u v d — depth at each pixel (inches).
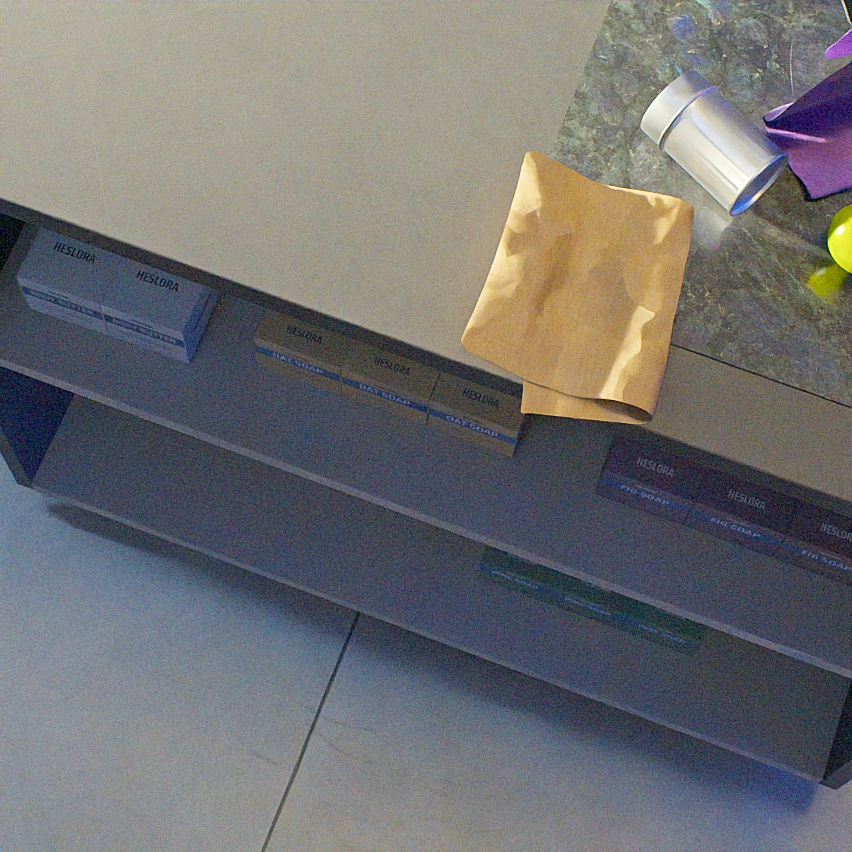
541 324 42.97
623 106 45.69
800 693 68.56
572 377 42.86
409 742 71.29
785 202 44.85
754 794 71.03
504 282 42.79
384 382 55.61
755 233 44.50
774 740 67.86
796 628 55.62
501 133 45.37
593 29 46.60
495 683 72.29
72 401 71.84
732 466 42.69
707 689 68.49
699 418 42.74
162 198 44.36
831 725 68.15
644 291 43.15
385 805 70.36
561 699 72.14
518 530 56.46
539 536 56.41
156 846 69.47
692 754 71.52
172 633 72.56
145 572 73.44
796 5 47.00
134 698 71.54
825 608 55.89
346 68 45.91
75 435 71.31
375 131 45.26
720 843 70.29
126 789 70.22
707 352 43.28
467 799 70.56
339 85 45.72
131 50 45.87
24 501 74.36
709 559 56.34
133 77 45.58
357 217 44.36
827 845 70.41
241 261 43.81
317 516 70.45
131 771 70.48
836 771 65.57
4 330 58.31
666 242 43.68
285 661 72.30
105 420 71.59
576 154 45.14
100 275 56.42
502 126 45.45
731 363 43.20
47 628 72.45
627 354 42.52
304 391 57.91
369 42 46.21
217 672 72.04
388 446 57.33
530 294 42.77
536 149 45.24
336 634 72.78
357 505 70.67
